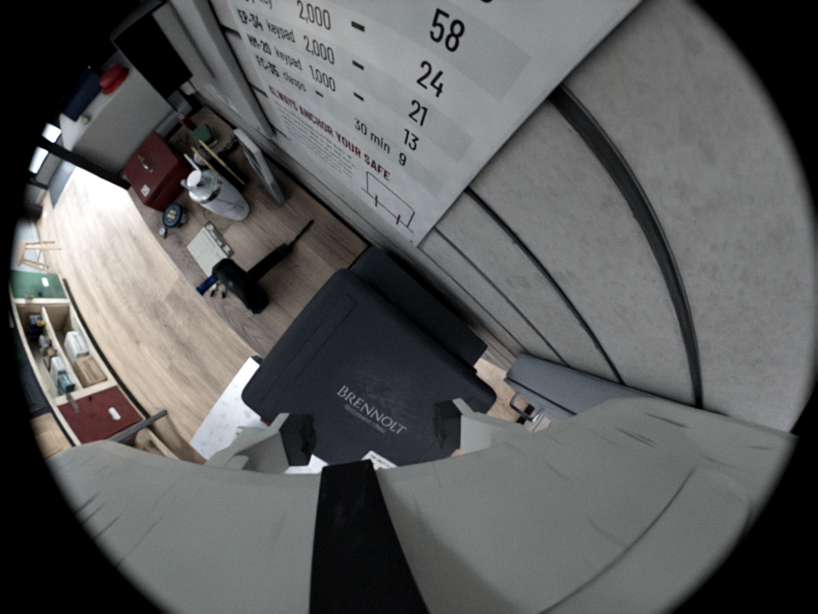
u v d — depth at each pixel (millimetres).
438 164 147
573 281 154
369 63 94
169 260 1084
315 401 263
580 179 88
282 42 100
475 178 143
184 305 1119
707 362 84
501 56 58
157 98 293
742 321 50
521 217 144
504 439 59
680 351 103
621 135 57
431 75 84
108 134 218
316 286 545
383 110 128
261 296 418
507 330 397
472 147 114
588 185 87
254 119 266
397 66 89
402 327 293
